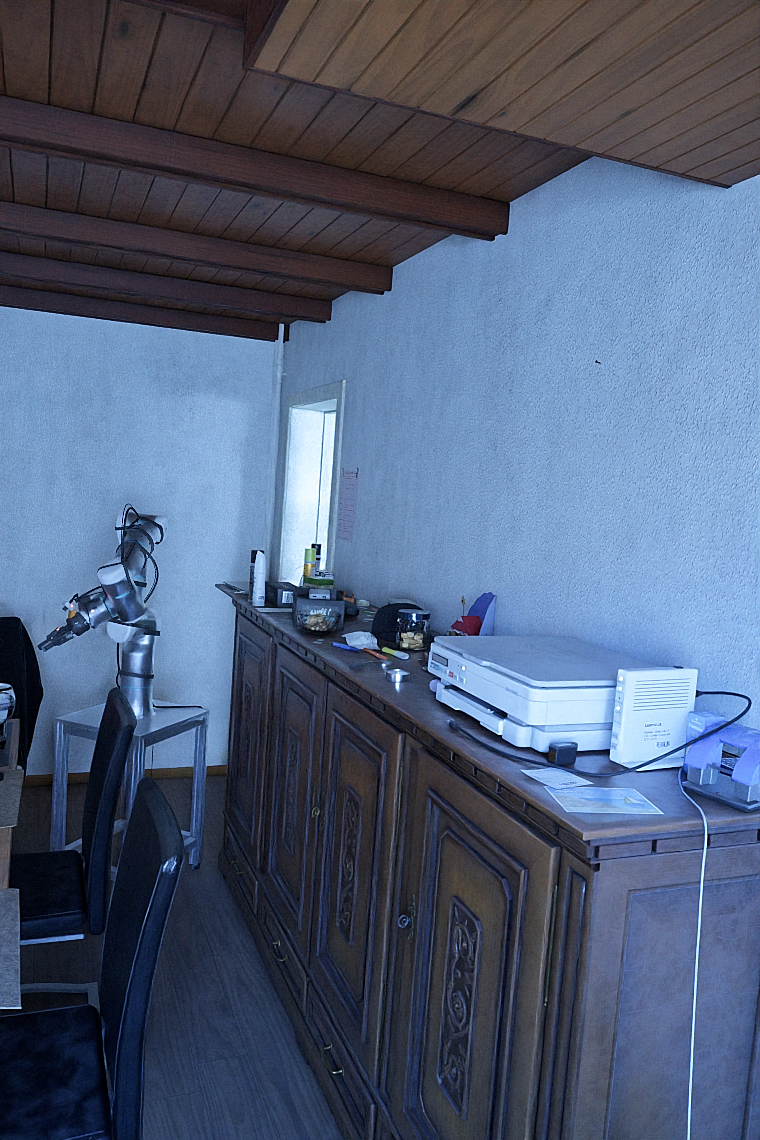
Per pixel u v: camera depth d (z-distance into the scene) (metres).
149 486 4.505
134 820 1.864
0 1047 1.751
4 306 4.155
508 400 2.419
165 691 4.654
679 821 1.234
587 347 2.077
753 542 1.577
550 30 1.151
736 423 1.625
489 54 1.225
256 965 2.950
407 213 2.336
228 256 3.025
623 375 1.945
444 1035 1.684
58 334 4.267
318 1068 2.367
